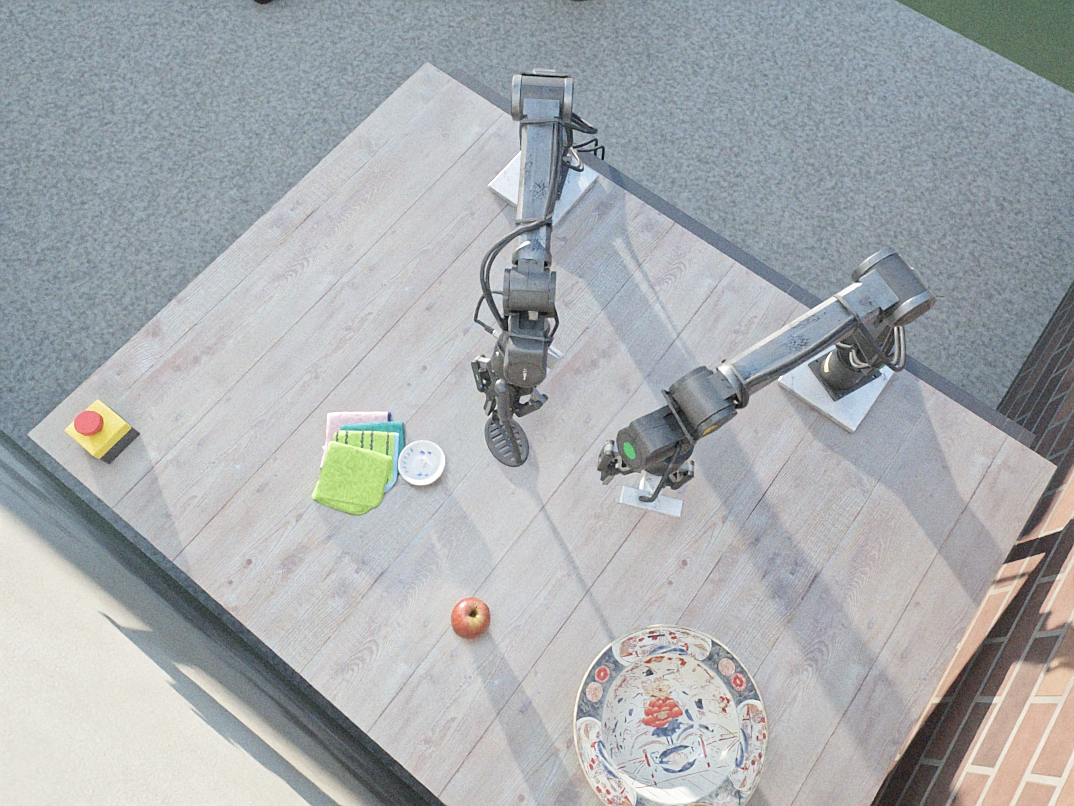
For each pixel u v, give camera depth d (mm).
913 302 984
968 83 2646
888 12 2750
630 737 1192
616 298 1470
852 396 1392
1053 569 1343
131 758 893
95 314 2288
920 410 1402
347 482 1315
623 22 2715
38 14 2673
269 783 1156
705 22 2721
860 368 1244
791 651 1254
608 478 1226
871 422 1393
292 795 1184
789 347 998
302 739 1521
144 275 2335
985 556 1313
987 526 1331
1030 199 2488
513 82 1115
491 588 1279
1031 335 2320
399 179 1554
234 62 2621
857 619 1273
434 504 1326
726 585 1288
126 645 1246
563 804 1171
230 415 1375
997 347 2305
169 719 1091
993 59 2684
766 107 2598
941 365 2281
